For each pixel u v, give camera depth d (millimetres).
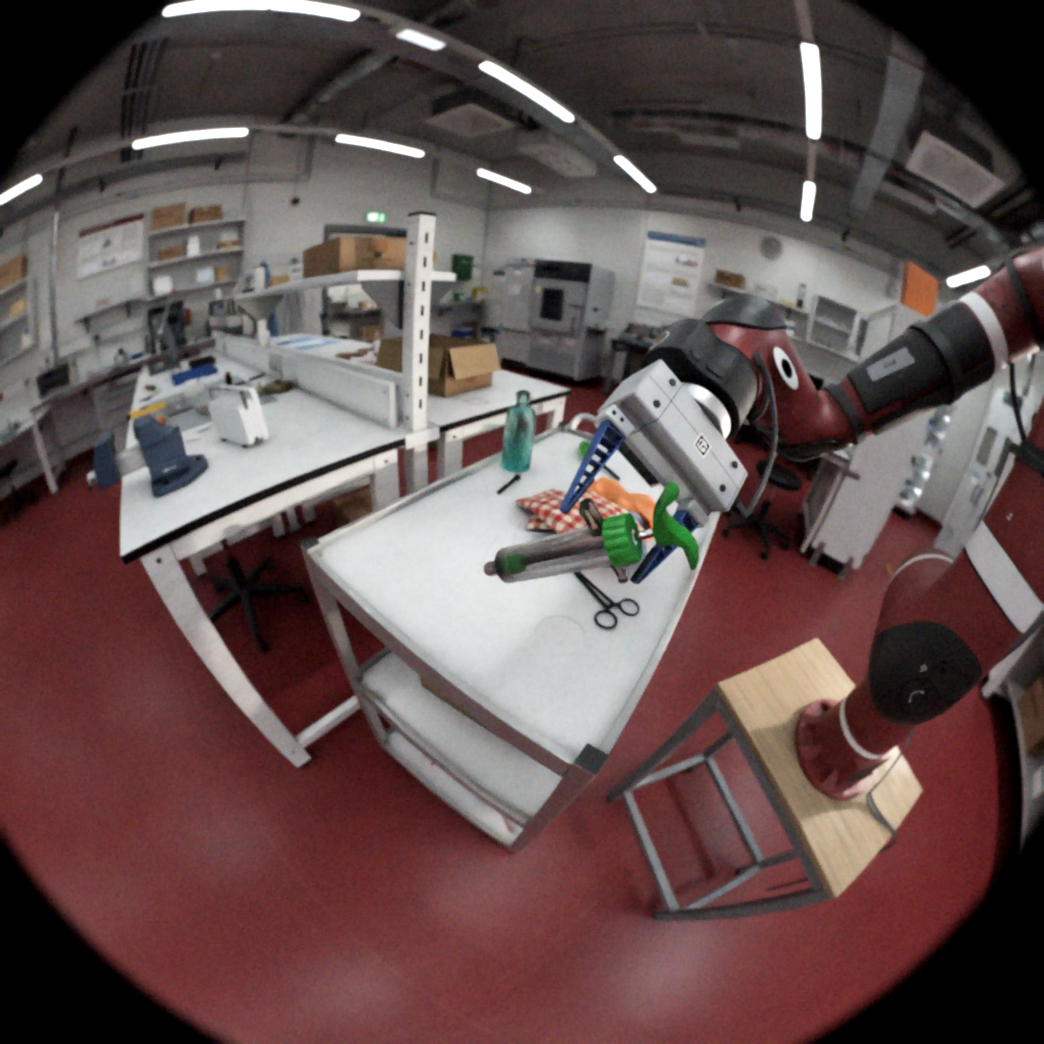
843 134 1208
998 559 103
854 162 1239
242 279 2430
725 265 3713
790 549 2149
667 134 2808
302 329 4043
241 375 1245
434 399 1008
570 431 1013
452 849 741
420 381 745
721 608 1654
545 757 306
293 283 724
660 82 1728
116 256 1655
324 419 829
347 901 539
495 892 639
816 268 2961
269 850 596
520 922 562
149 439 453
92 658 831
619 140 3327
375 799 834
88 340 1791
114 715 701
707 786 912
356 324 6950
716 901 555
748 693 514
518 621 448
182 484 517
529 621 450
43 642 709
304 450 678
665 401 251
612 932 523
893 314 1182
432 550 545
